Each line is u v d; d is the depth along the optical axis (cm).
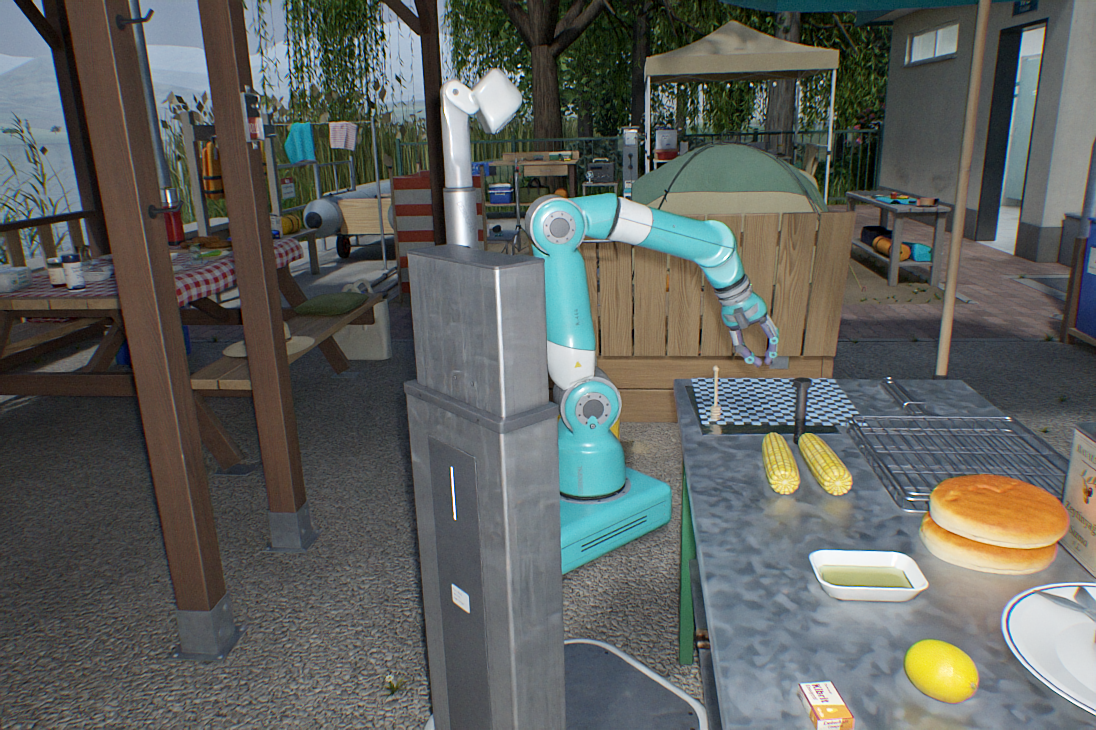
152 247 182.0
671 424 361.3
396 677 199.6
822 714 77.6
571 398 128.8
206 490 205.2
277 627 221.3
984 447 141.5
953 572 103.7
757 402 167.9
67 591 242.2
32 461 341.4
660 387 359.0
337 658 207.5
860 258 769.2
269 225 240.3
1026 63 1088.9
